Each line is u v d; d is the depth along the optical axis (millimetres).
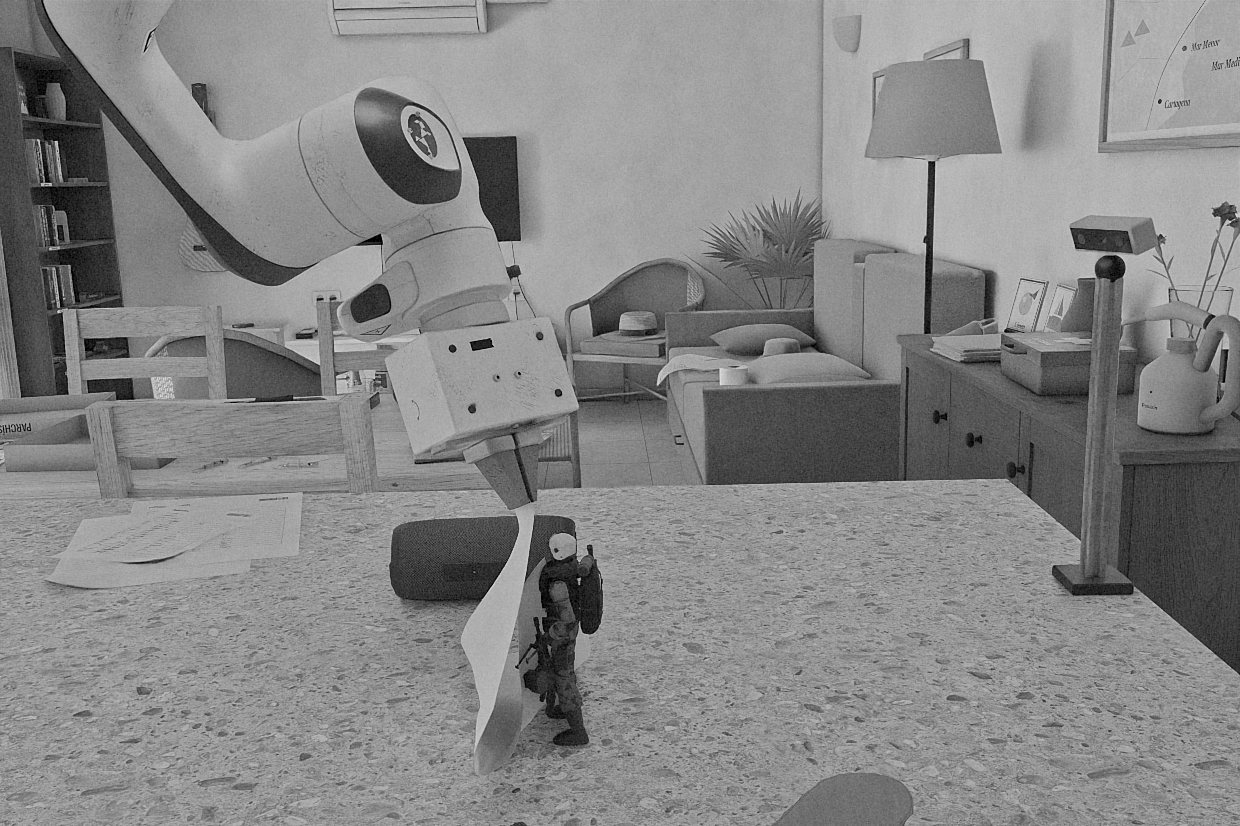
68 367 3018
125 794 807
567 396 895
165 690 973
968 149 3084
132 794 807
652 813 765
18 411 2662
